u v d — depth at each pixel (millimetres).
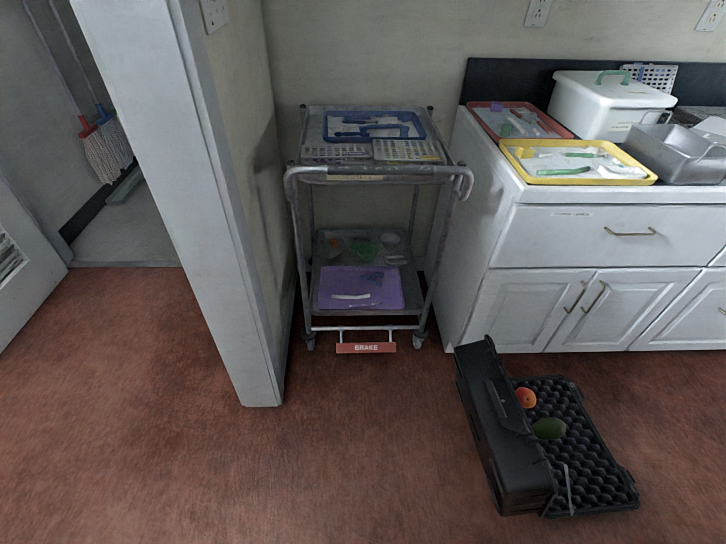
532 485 848
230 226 765
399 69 1245
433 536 1046
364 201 1612
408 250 1606
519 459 891
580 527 1072
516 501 916
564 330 1298
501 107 1245
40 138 1818
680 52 1240
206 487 1126
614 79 1149
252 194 973
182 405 1324
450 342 1473
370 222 1694
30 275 1600
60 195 1946
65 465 1163
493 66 1232
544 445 1204
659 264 1079
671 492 1148
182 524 1053
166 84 563
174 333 1566
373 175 924
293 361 1475
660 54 1242
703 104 1348
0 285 1483
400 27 1160
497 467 894
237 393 1265
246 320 975
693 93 1319
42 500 1089
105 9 495
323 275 1472
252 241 969
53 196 1898
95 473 1148
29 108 1755
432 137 1167
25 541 1015
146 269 1866
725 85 1303
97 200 2237
